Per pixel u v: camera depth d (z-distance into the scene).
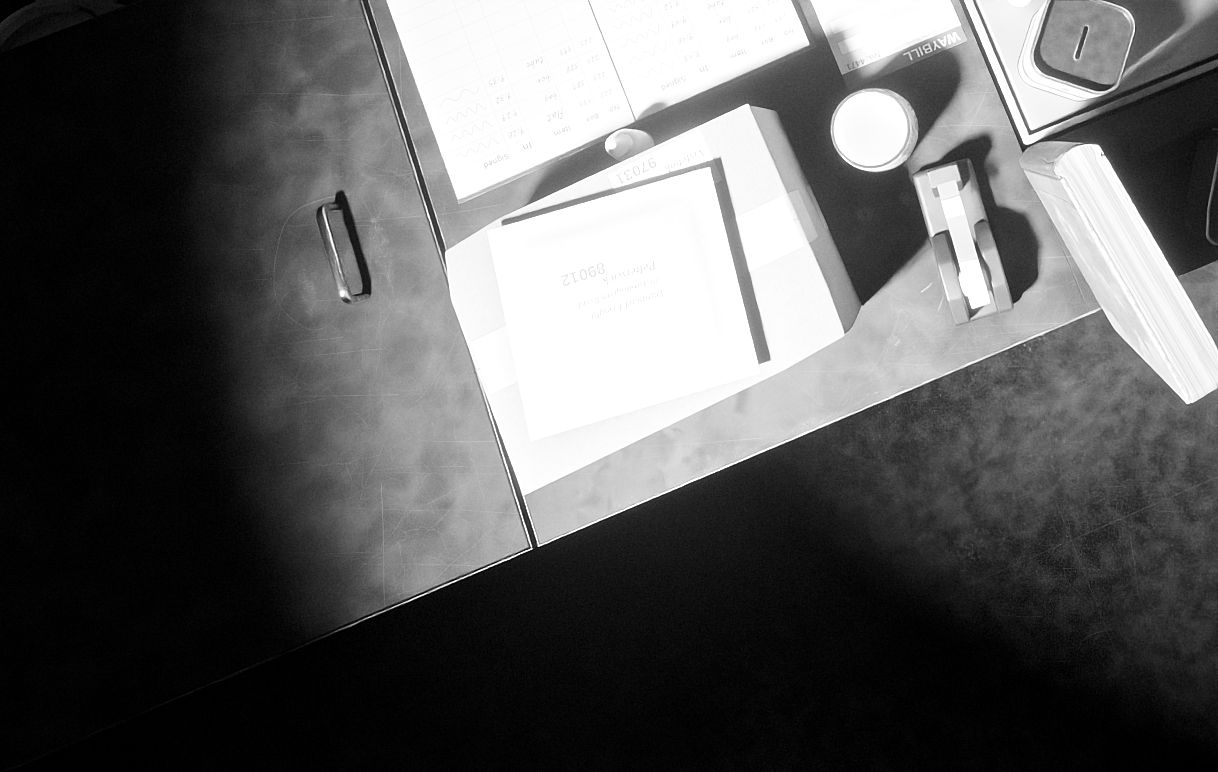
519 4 1.003
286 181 0.987
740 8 0.999
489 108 0.986
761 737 1.755
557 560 1.807
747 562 1.802
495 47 0.996
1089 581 1.790
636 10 1.000
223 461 0.944
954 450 1.830
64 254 0.978
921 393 1.847
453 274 0.817
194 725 1.770
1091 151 0.699
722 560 1.803
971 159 0.982
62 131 0.998
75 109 1.002
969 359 0.951
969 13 1.014
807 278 0.810
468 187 0.973
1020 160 0.968
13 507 0.940
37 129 0.999
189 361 0.960
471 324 0.808
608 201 0.807
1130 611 1.781
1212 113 0.987
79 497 0.940
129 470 0.944
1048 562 1.796
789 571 1.799
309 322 0.964
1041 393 1.844
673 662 1.776
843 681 1.768
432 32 0.999
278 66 1.006
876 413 1.842
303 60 1.007
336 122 0.996
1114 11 0.891
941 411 1.841
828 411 0.945
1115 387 1.844
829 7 1.008
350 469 0.941
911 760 1.745
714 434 0.942
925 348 0.953
